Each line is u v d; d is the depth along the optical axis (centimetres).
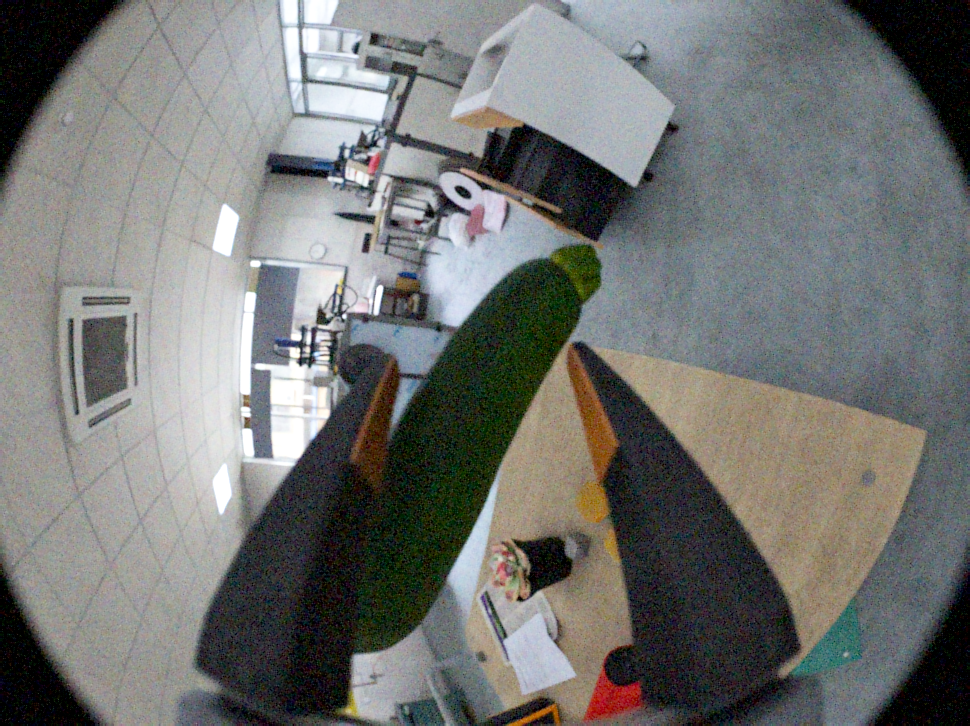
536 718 30.3
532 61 61.8
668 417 29.9
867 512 8.6
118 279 95.9
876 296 31.3
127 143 55.0
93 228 57.1
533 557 37.2
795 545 14.1
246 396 420.7
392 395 9.7
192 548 194.0
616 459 6.4
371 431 7.7
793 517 15.2
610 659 23.5
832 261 43.5
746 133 59.5
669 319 102.1
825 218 42.5
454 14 141.7
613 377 8.3
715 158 74.9
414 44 209.1
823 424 14.3
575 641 34.9
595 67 64.7
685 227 93.0
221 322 312.5
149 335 148.6
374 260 463.3
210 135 147.1
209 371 287.9
